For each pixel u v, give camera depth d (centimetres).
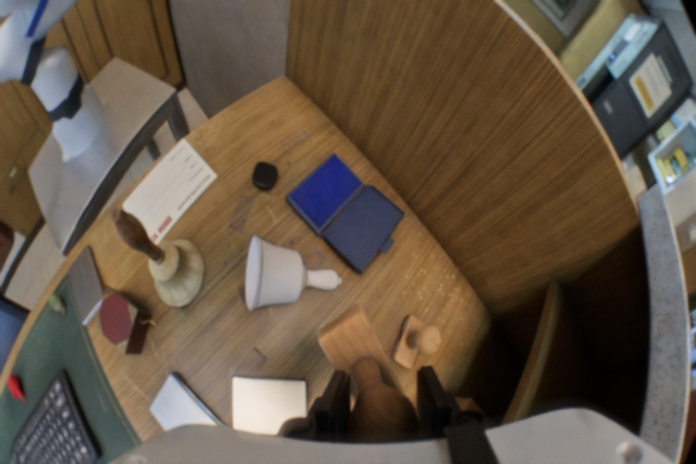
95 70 65.7
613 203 13.8
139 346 23.8
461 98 23.6
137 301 26.5
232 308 29.8
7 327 13.3
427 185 35.0
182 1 67.3
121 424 19.9
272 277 25.4
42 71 16.3
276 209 35.6
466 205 31.2
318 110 43.7
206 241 31.7
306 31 34.0
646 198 10.8
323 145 41.2
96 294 23.6
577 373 19.9
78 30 44.2
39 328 18.1
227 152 36.9
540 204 21.9
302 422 7.2
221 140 37.4
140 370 23.6
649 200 10.3
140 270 27.9
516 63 16.6
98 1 44.5
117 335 20.9
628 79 66.6
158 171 32.9
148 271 28.2
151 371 24.1
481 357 34.9
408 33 23.4
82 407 18.0
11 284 54.2
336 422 7.3
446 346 34.3
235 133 38.4
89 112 34.4
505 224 27.4
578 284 21.0
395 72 28.1
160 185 32.3
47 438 11.0
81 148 35.7
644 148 70.8
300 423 7.2
